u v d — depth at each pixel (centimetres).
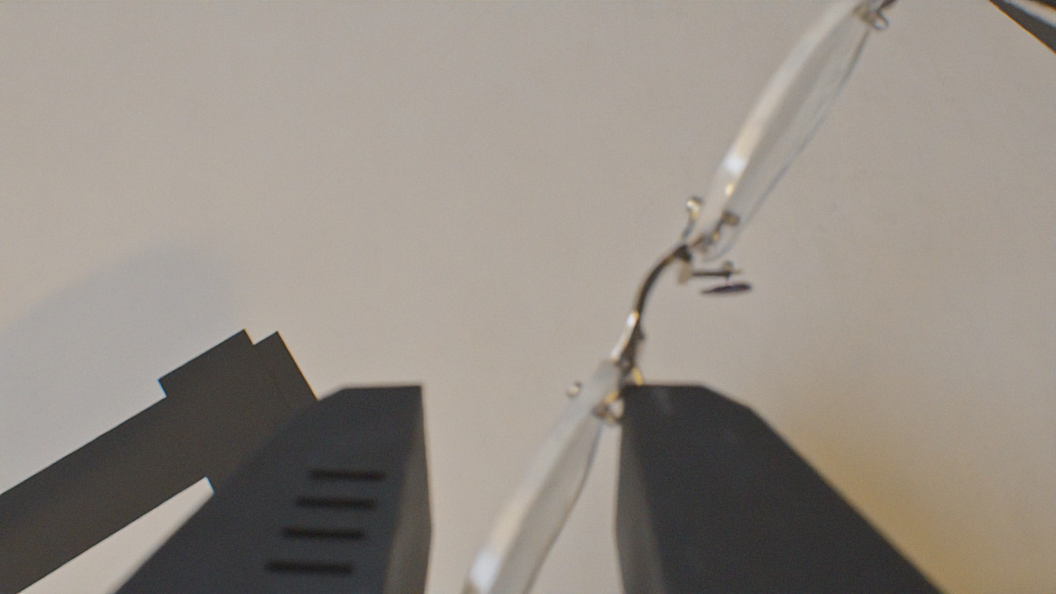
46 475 26.0
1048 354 26.6
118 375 27.4
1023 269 27.9
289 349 27.6
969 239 28.4
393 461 8.9
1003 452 25.3
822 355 26.8
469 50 32.8
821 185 29.6
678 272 11.0
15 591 24.6
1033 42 32.0
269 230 29.6
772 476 8.6
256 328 28.0
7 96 32.6
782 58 32.1
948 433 25.6
